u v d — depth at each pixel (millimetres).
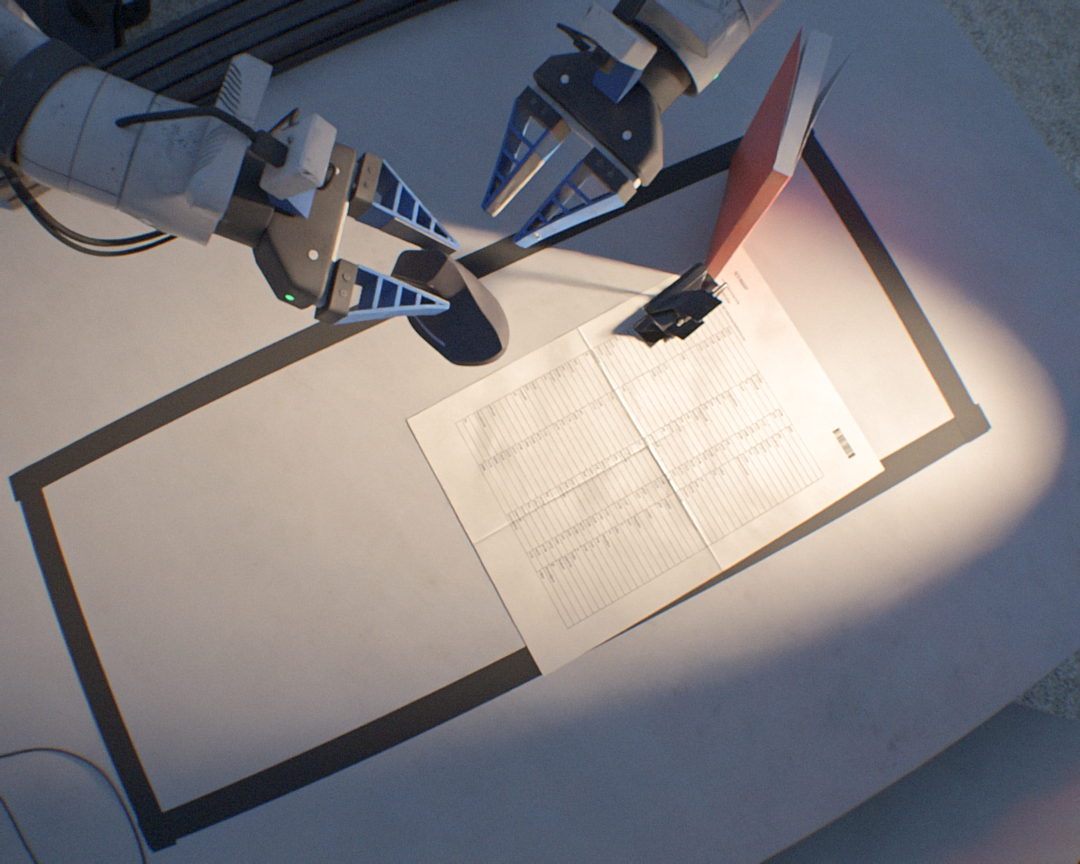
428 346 647
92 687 584
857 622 598
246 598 602
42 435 630
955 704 582
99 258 666
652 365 643
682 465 625
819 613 600
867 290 659
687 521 615
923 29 726
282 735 578
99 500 618
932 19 729
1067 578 603
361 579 605
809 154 688
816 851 698
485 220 672
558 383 640
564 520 615
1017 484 622
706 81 385
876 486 622
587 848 561
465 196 678
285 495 620
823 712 582
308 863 556
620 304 655
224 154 278
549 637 596
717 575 606
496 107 698
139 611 598
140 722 579
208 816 563
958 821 613
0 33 254
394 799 569
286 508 617
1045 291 661
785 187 681
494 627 598
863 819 710
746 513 617
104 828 558
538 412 634
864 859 640
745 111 698
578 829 564
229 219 334
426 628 597
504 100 699
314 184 300
